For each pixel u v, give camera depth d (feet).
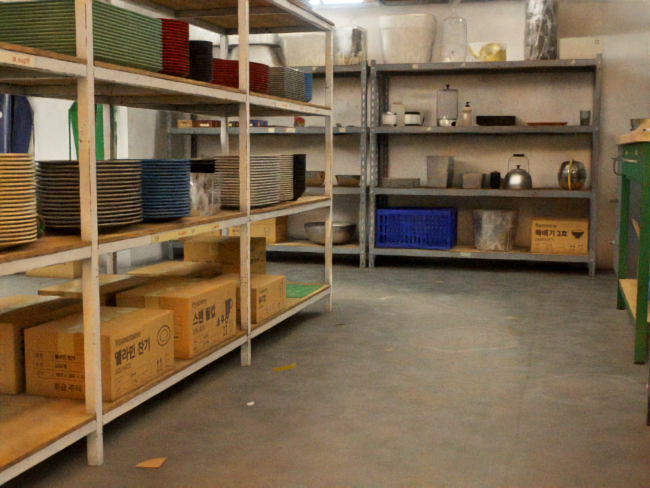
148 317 8.130
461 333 12.466
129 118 19.327
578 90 19.337
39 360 7.533
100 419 7.139
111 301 9.219
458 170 20.255
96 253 6.994
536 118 19.649
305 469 7.083
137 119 19.687
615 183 19.322
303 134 21.146
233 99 9.747
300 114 13.906
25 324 7.683
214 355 9.452
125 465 7.161
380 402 8.997
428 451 7.521
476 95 19.965
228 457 7.357
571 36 19.261
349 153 20.936
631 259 14.759
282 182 11.837
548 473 7.011
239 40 10.081
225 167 10.687
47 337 7.486
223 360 10.797
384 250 19.392
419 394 9.300
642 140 10.282
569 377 10.028
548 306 14.698
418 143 20.449
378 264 20.194
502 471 7.052
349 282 17.361
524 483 6.797
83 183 6.884
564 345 11.705
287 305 12.125
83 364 7.414
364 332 12.514
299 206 12.296
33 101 19.839
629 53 18.966
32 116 19.762
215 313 9.537
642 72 18.932
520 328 12.837
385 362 10.720
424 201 20.551
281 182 11.827
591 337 12.222
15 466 6.042
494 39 19.726
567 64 17.913
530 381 9.846
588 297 15.635
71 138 19.666
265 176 11.019
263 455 7.408
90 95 6.830
